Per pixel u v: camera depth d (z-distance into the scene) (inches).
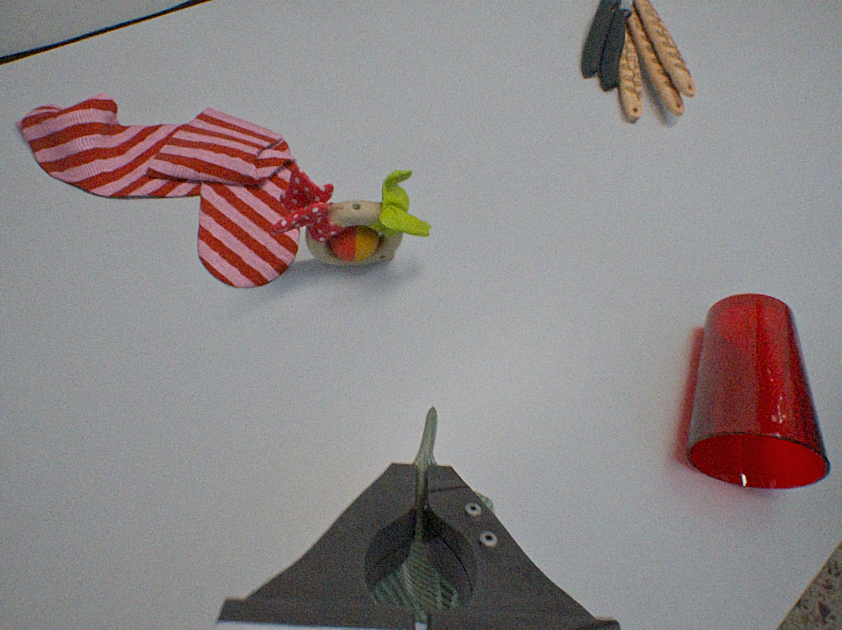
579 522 13.96
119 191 16.73
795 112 23.01
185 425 13.85
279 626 4.44
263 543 12.82
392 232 15.10
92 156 16.46
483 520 6.26
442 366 15.51
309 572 5.40
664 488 14.66
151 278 15.65
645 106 21.97
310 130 19.09
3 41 18.55
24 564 12.03
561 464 14.61
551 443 14.85
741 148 21.51
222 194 17.11
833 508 15.00
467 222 18.05
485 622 4.58
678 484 14.76
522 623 4.59
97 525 12.56
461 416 14.89
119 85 18.95
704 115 22.17
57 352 14.31
